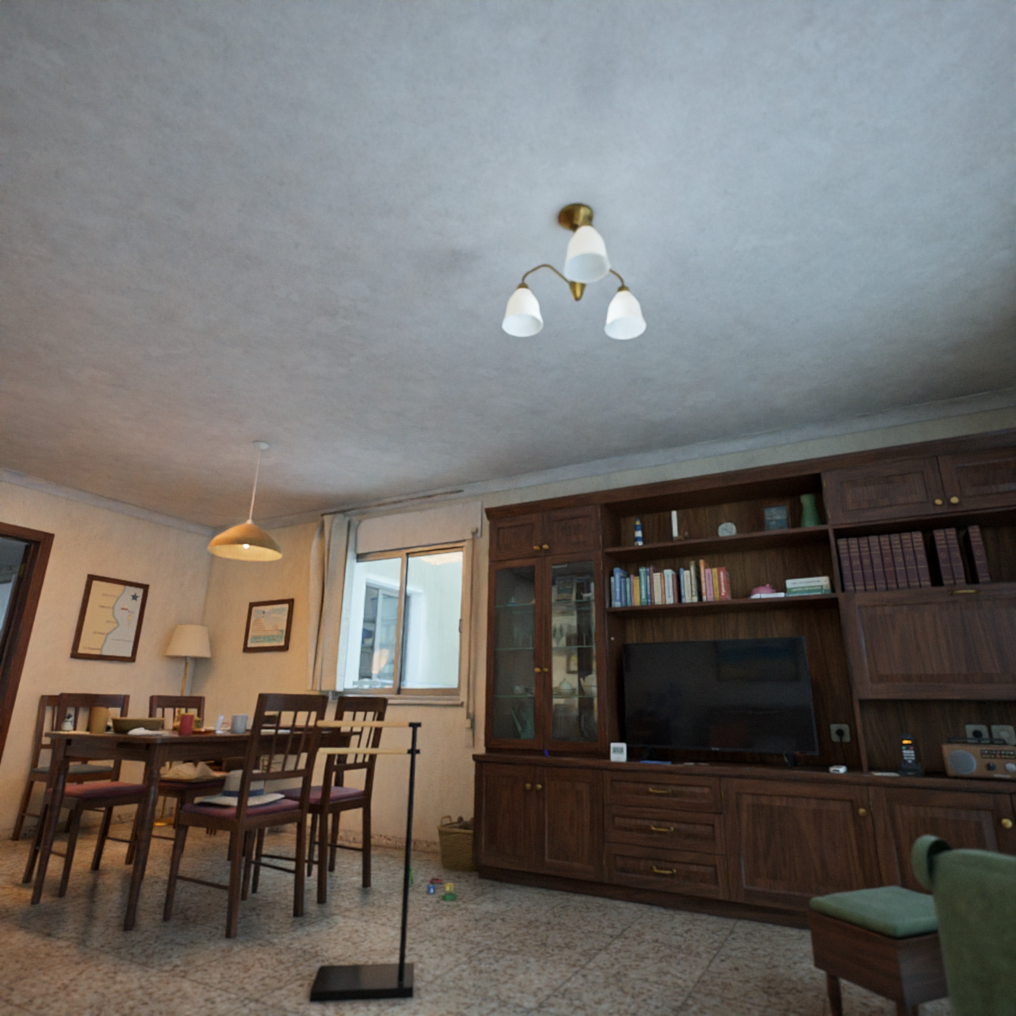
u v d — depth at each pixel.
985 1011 1.375
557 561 3.905
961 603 2.884
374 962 2.361
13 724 4.484
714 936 2.689
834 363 3.056
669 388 3.315
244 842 4.005
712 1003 2.069
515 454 4.202
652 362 3.071
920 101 1.746
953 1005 1.440
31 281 2.548
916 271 2.414
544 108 1.783
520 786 3.528
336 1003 2.030
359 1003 2.033
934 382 3.216
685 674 3.452
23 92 1.759
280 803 2.975
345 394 3.430
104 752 3.017
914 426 3.485
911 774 2.795
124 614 5.251
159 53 1.648
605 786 3.306
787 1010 2.028
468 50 1.629
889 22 1.548
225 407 3.600
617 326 2.218
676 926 2.808
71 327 2.855
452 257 2.377
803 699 3.135
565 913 2.964
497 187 2.055
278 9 1.539
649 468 4.163
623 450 4.112
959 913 1.447
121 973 2.232
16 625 4.631
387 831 4.353
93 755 3.051
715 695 3.346
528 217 2.178
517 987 2.167
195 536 5.937
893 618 2.987
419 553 4.965
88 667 4.967
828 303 2.610
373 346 2.970
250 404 3.560
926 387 3.266
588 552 3.823
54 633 4.789
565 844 3.323
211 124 1.847
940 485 3.043
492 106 1.779
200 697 4.327
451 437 3.954
